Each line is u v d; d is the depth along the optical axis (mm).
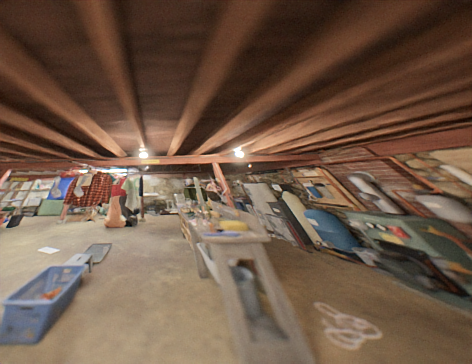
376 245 1569
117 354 916
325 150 2263
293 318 904
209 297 1347
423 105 996
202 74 692
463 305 1137
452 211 1273
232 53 483
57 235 3153
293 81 665
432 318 1090
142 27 519
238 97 973
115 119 1251
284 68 703
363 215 1651
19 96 896
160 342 978
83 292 1455
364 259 1710
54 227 3770
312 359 805
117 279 1639
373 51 645
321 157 2398
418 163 1556
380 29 418
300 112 1035
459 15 491
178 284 1531
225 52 480
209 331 1041
